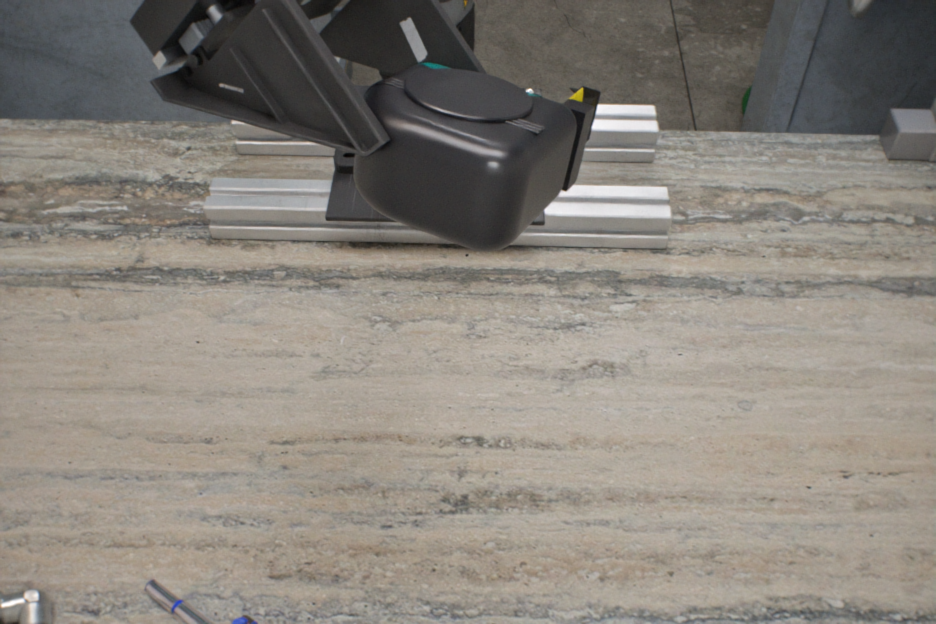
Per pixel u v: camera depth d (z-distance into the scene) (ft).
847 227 2.746
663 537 2.095
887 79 5.966
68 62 6.124
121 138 3.037
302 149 2.947
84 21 5.879
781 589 2.012
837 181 2.880
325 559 2.065
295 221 2.687
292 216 2.640
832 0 5.556
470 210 1.151
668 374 2.395
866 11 4.850
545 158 1.188
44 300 2.574
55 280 2.623
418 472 2.209
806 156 2.959
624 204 2.655
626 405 2.332
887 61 5.863
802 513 2.132
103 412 2.326
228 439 2.273
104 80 6.226
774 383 2.374
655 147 2.990
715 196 2.837
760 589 2.012
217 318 2.527
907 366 2.407
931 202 2.816
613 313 2.531
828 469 2.207
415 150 1.145
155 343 2.471
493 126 1.170
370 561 2.061
